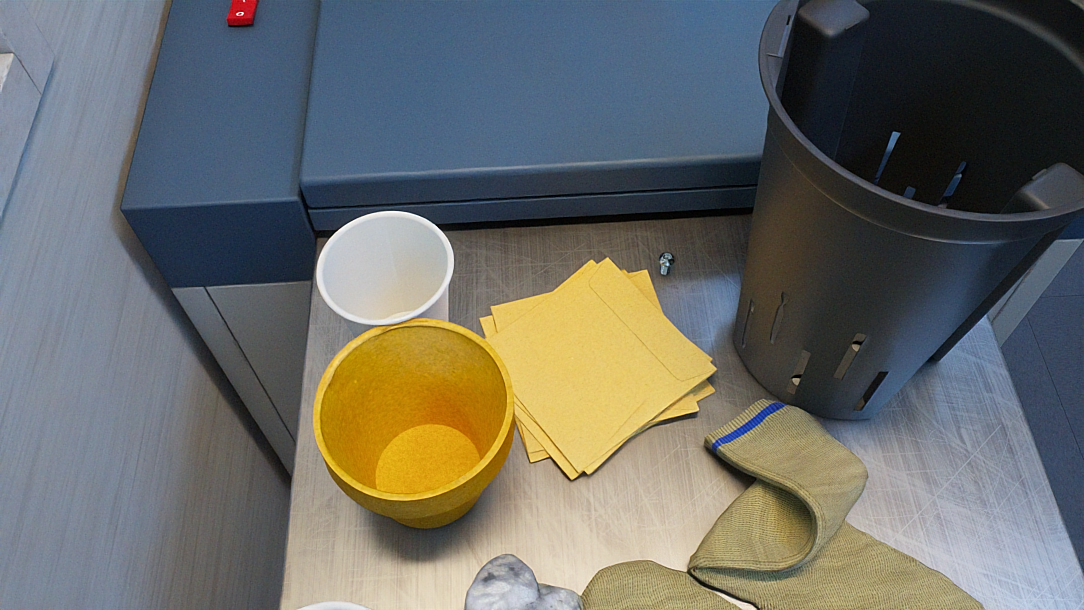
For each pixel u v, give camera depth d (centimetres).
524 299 71.3
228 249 76.3
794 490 57.9
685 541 61.4
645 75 75.0
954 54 57.7
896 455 64.4
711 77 74.7
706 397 67.2
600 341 68.0
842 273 51.2
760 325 62.2
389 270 67.0
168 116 76.6
